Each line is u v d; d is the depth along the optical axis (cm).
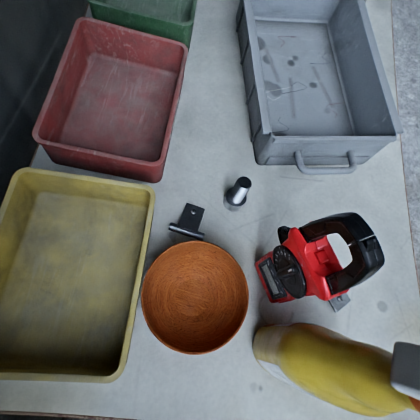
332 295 27.5
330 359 25.2
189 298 38.8
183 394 35.9
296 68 55.8
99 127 45.9
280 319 40.3
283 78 54.6
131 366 36.1
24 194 37.7
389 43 61.5
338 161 48.3
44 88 50.1
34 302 36.7
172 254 37.4
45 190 40.8
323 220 25.3
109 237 40.5
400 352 17.5
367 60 49.9
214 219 43.8
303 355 27.1
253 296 40.8
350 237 23.0
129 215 41.9
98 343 36.1
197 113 49.8
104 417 34.3
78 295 37.5
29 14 43.8
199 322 37.6
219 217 44.1
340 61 56.7
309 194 47.5
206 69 53.2
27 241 38.9
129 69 50.4
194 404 35.7
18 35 42.0
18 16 41.5
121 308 37.7
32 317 36.1
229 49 55.5
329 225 24.9
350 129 52.7
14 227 36.6
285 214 45.7
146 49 47.9
